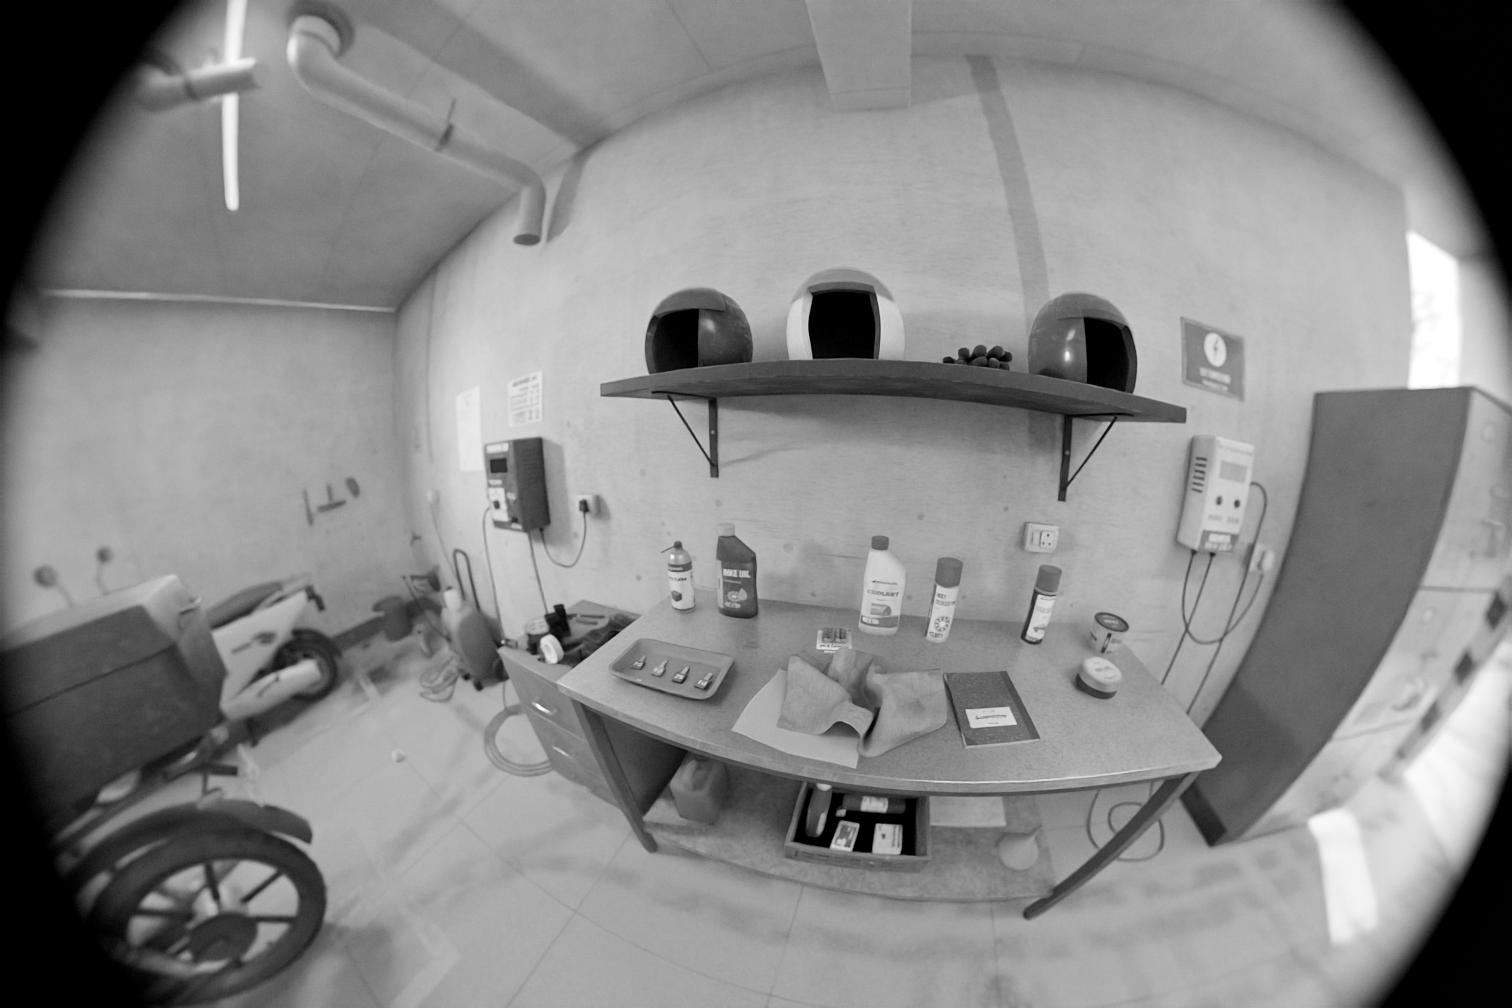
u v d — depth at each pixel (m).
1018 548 0.788
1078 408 0.507
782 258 0.788
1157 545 0.617
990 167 0.512
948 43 0.342
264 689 0.595
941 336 0.726
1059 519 0.729
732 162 0.723
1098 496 0.672
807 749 0.500
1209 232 0.289
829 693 0.579
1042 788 0.347
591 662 0.710
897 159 0.591
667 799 0.936
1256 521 0.432
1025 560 0.787
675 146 0.744
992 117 0.439
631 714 0.568
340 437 1.406
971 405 0.748
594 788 0.965
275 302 0.676
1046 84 0.319
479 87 0.365
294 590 0.935
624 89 0.570
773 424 0.922
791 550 0.996
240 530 0.732
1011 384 0.454
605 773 0.716
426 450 1.641
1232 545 0.436
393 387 1.749
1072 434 0.666
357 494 1.605
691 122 0.698
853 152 0.619
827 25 0.282
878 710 0.555
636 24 0.327
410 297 1.454
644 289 0.928
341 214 0.524
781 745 0.510
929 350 0.746
